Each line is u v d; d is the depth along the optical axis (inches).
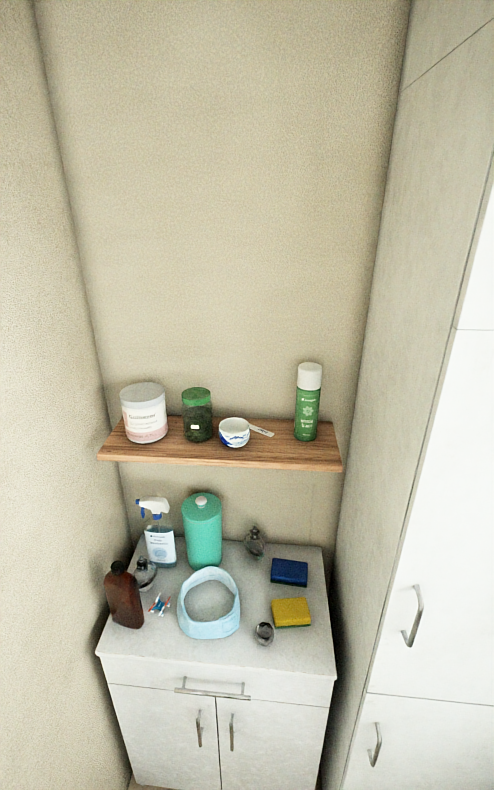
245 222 34.36
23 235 28.81
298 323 37.91
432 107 22.59
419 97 24.75
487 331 18.84
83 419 38.91
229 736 45.19
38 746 32.75
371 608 32.30
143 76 30.43
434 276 21.59
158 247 36.08
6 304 27.20
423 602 26.04
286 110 30.46
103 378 42.92
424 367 22.62
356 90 29.46
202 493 47.35
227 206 33.94
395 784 40.09
